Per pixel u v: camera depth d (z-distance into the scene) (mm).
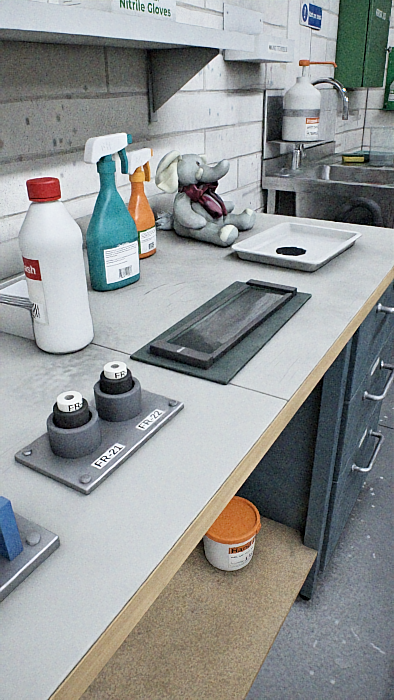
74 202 1169
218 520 1175
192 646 1019
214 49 1174
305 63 1799
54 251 650
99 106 1164
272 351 722
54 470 492
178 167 1205
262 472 1274
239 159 1810
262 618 1072
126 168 906
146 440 541
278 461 1232
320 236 1230
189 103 1469
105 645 355
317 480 1141
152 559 406
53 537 412
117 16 813
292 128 1870
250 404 604
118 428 552
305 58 2101
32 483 487
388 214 1811
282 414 595
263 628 1051
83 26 758
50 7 698
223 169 1189
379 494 1678
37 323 707
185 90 1439
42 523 442
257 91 1813
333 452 1097
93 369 684
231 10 1537
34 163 1044
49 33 831
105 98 1175
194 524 443
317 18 2107
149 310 860
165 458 519
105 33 800
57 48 1023
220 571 1183
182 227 1240
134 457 521
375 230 1307
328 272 1018
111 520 444
